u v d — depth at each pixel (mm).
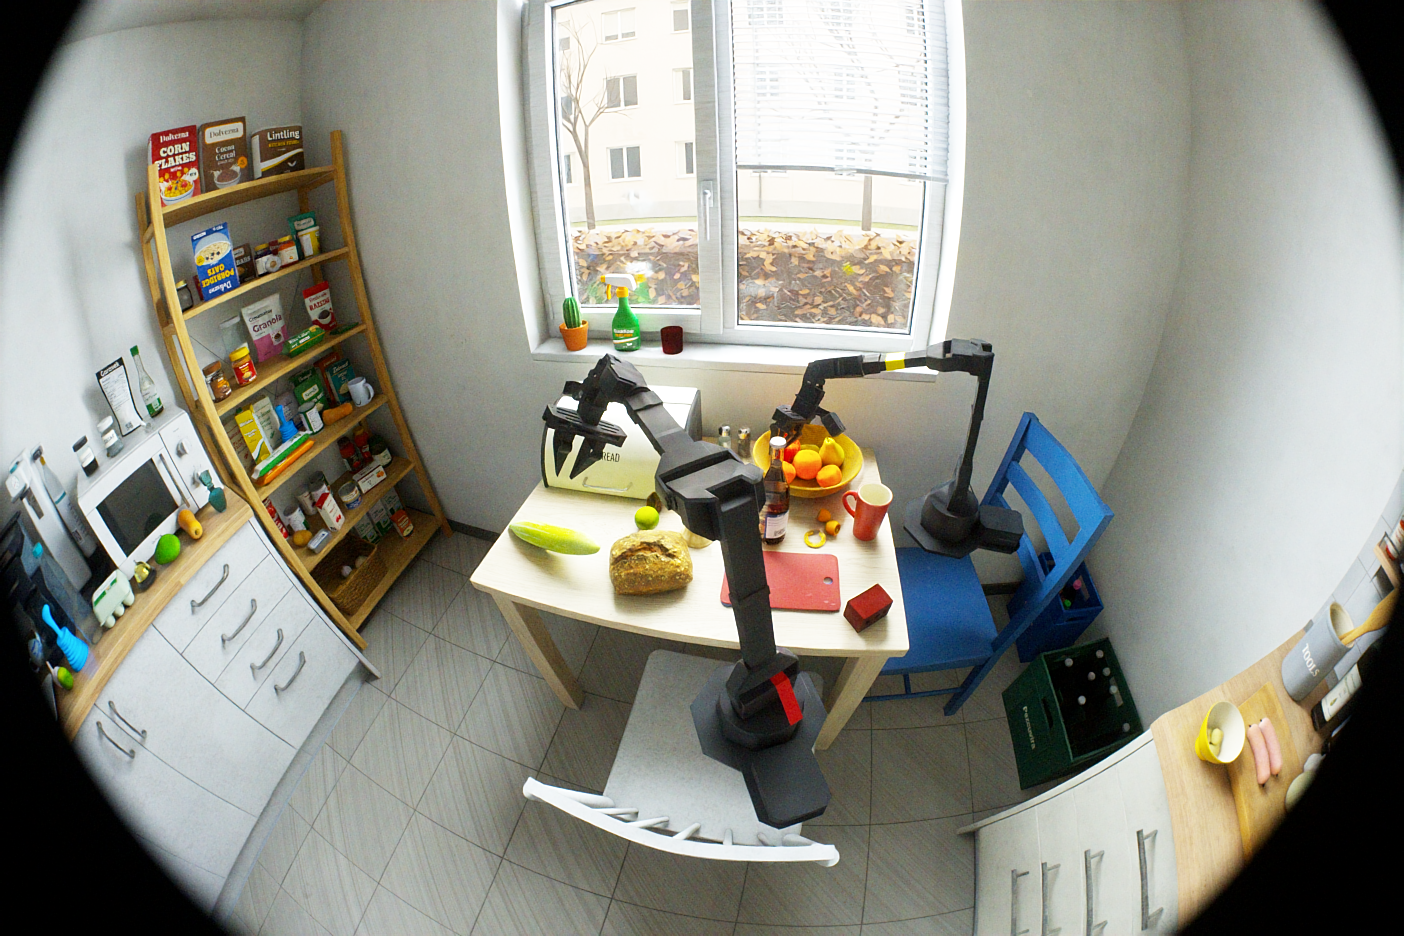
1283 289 329
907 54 791
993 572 1359
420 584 1538
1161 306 803
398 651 1216
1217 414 586
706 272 1180
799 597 757
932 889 481
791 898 554
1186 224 667
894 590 752
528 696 1154
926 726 986
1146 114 591
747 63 889
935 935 334
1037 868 285
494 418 1455
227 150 697
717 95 974
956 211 909
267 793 406
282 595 774
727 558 438
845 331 1225
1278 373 364
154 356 605
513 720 1062
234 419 899
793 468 1047
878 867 596
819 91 900
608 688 1212
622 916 508
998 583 1377
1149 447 876
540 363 1305
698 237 1140
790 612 735
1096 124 667
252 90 754
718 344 1290
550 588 791
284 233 1114
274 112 895
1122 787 244
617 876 626
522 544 898
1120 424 994
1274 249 340
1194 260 657
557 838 715
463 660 1244
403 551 1558
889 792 811
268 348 1057
